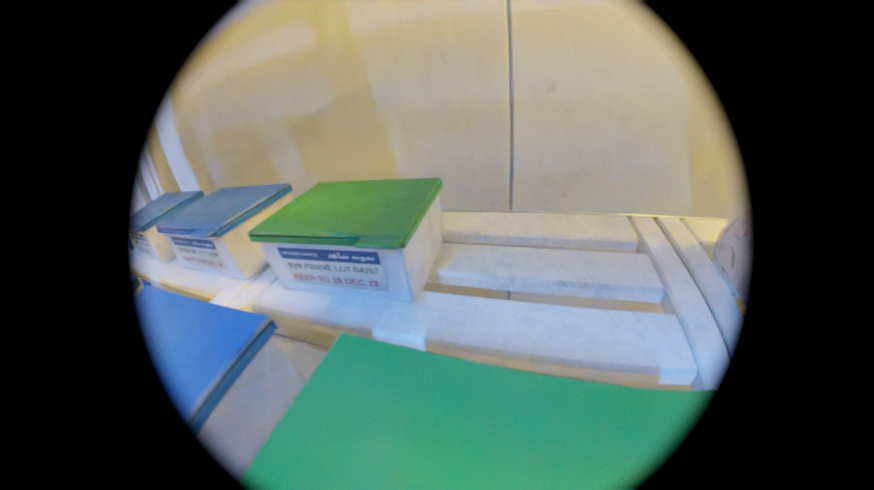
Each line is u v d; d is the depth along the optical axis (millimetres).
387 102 401
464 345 195
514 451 76
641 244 271
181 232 280
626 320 191
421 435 83
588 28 283
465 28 320
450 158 422
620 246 281
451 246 304
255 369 132
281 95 439
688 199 350
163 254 354
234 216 274
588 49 296
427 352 110
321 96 422
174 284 310
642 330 182
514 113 362
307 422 90
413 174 455
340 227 216
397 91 388
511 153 396
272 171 539
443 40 335
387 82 384
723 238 214
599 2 263
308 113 445
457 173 433
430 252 269
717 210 343
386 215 224
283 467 76
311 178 520
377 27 345
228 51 414
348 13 342
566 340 186
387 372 105
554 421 81
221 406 111
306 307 248
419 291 241
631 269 235
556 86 329
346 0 333
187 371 110
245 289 283
